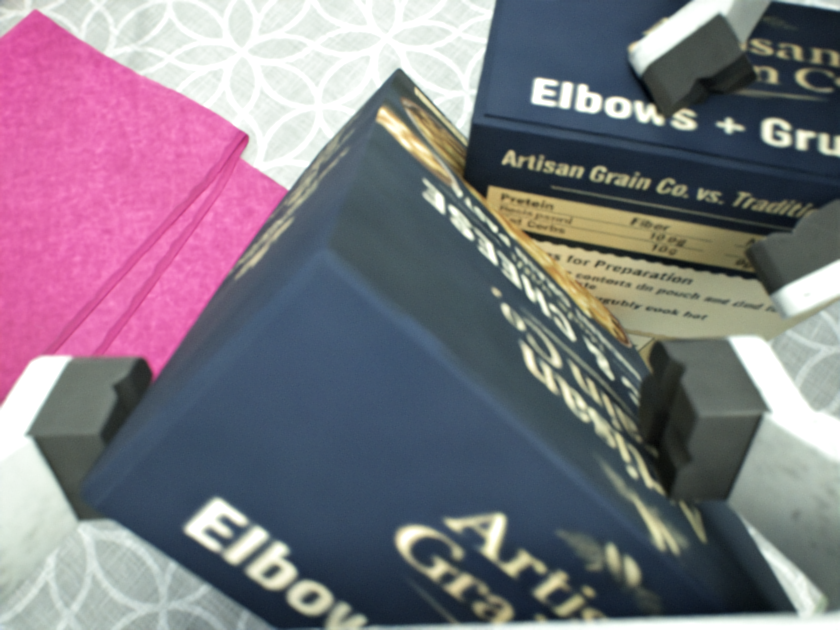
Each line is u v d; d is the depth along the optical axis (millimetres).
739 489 92
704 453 89
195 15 401
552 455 74
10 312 341
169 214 357
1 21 401
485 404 71
